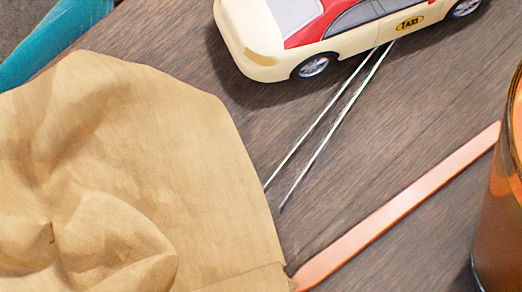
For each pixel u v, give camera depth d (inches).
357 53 19.05
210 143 18.14
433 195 18.45
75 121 17.50
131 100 17.93
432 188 18.33
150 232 17.02
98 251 17.43
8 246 16.94
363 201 18.41
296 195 18.45
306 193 18.47
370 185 18.52
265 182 18.54
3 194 17.39
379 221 18.10
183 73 19.35
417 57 19.46
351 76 18.97
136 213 17.20
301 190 18.49
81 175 18.16
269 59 18.24
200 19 19.77
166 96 17.97
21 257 17.19
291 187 18.51
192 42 19.59
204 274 17.79
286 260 18.01
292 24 18.23
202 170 18.02
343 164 18.67
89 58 17.44
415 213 18.32
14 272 17.55
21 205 17.71
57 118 17.31
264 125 18.95
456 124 18.95
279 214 18.32
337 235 18.18
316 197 18.44
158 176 18.11
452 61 19.43
